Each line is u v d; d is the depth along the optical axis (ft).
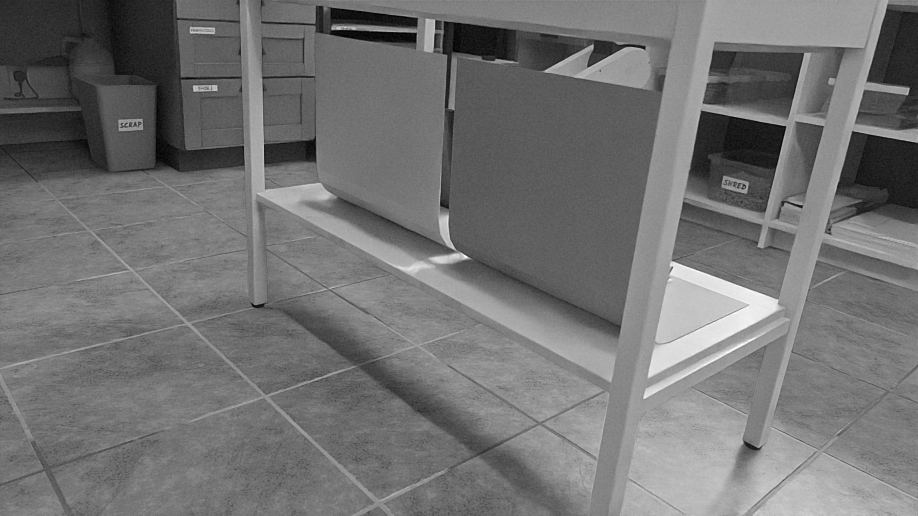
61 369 4.021
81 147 8.955
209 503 3.093
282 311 4.952
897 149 8.026
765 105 7.841
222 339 4.502
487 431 3.774
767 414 3.700
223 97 8.058
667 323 3.206
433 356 4.516
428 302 5.292
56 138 9.164
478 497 3.269
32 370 3.987
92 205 6.819
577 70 7.255
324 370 4.239
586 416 3.988
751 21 2.328
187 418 3.672
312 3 3.843
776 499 3.425
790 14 2.496
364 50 3.879
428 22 5.178
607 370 2.756
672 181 2.290
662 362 2.855
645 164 2.673
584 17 2.442
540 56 10.879
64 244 5.815
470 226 3.513
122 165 8.006
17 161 8.098
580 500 3.305
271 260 5.840
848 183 7.935
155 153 8.236
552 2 2.533
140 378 3.997
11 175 7.564
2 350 4.165
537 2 2.585
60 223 6.277
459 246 3.669
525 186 3.171
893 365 4.904
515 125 3.139
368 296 5.309
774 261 6.838
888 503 3.464
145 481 3.194
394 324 4.898
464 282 3.491
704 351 3.009
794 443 3.895
